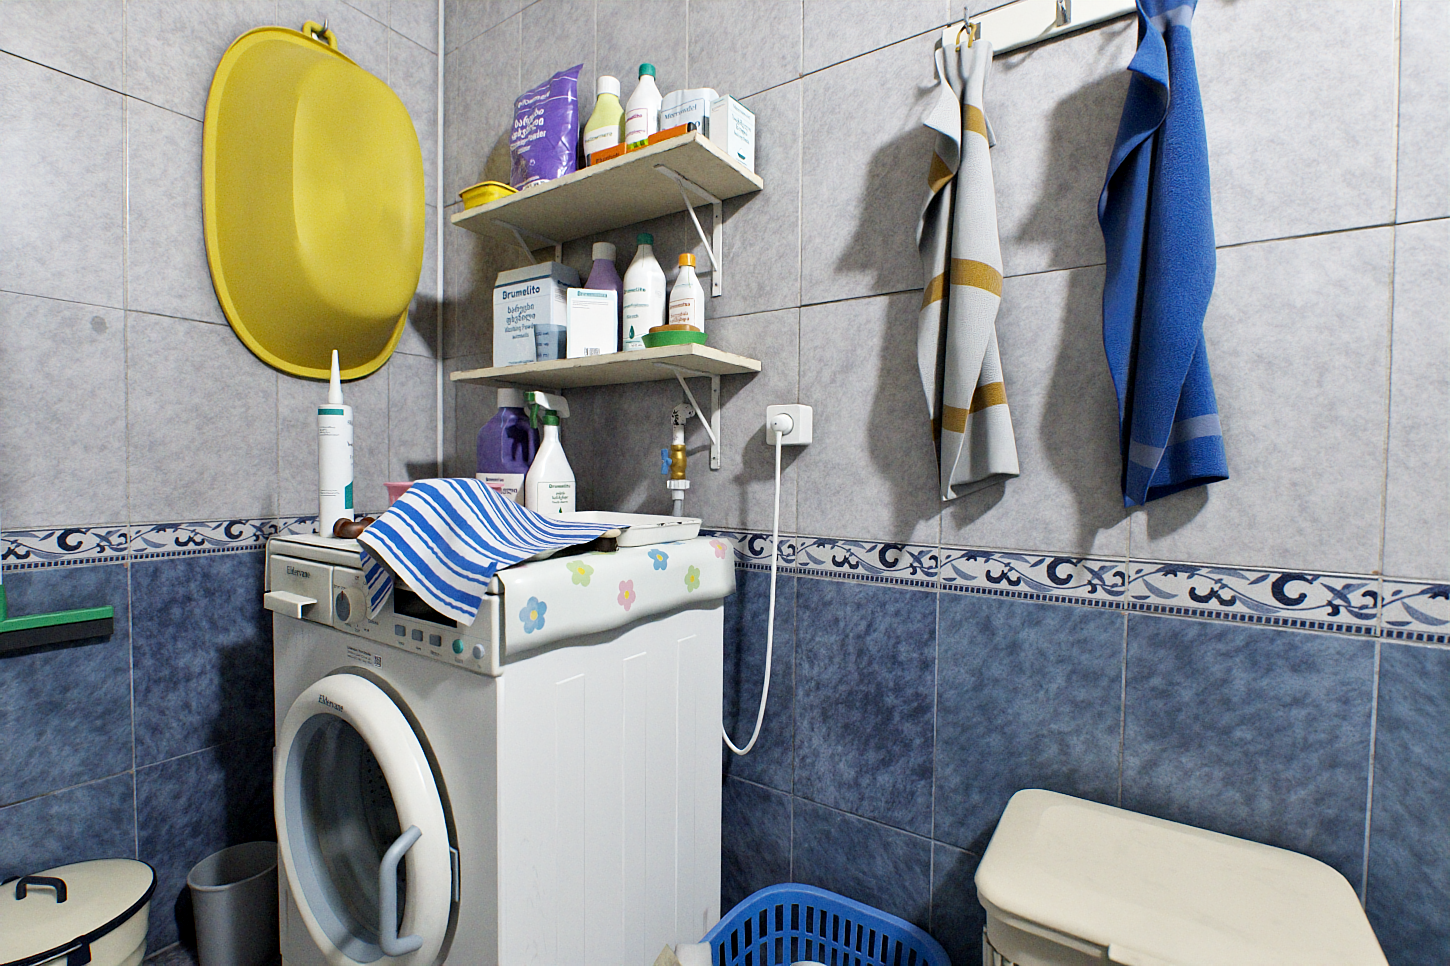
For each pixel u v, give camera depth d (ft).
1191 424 2.609
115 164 3.878
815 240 3.679
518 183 4.540
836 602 3.654
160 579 4.119
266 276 4.250
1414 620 2.361
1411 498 2.360
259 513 4.578
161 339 4.091
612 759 2.987
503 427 4.283
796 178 3.740
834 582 3.659
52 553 3.700
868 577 3.544
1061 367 2.999
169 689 4.169
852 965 3.455
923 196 3.335
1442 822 2.326
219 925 3.899
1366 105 2.402
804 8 3.687
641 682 3.132
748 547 3.969
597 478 4.669
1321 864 2.441
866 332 3.522
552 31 4.845
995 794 3.196
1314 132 2.487
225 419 4.392
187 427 4.217
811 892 3.612
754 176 3.769
